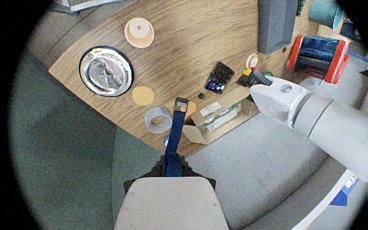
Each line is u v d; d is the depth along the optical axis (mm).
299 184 373
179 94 405
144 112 390
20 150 243
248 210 394
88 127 778
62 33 449
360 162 56
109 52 206
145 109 383
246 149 559
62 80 194
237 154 560
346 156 72
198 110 508
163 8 200
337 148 82
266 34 314
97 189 582
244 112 658
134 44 225
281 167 445
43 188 285
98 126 901
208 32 285
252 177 469
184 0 202
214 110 474
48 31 378
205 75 394
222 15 260
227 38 320
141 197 84
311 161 400
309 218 171
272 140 534
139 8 181
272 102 167
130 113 365
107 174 732
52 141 438
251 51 395
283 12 299
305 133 126
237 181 482
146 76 305
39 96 423
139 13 189
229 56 375
